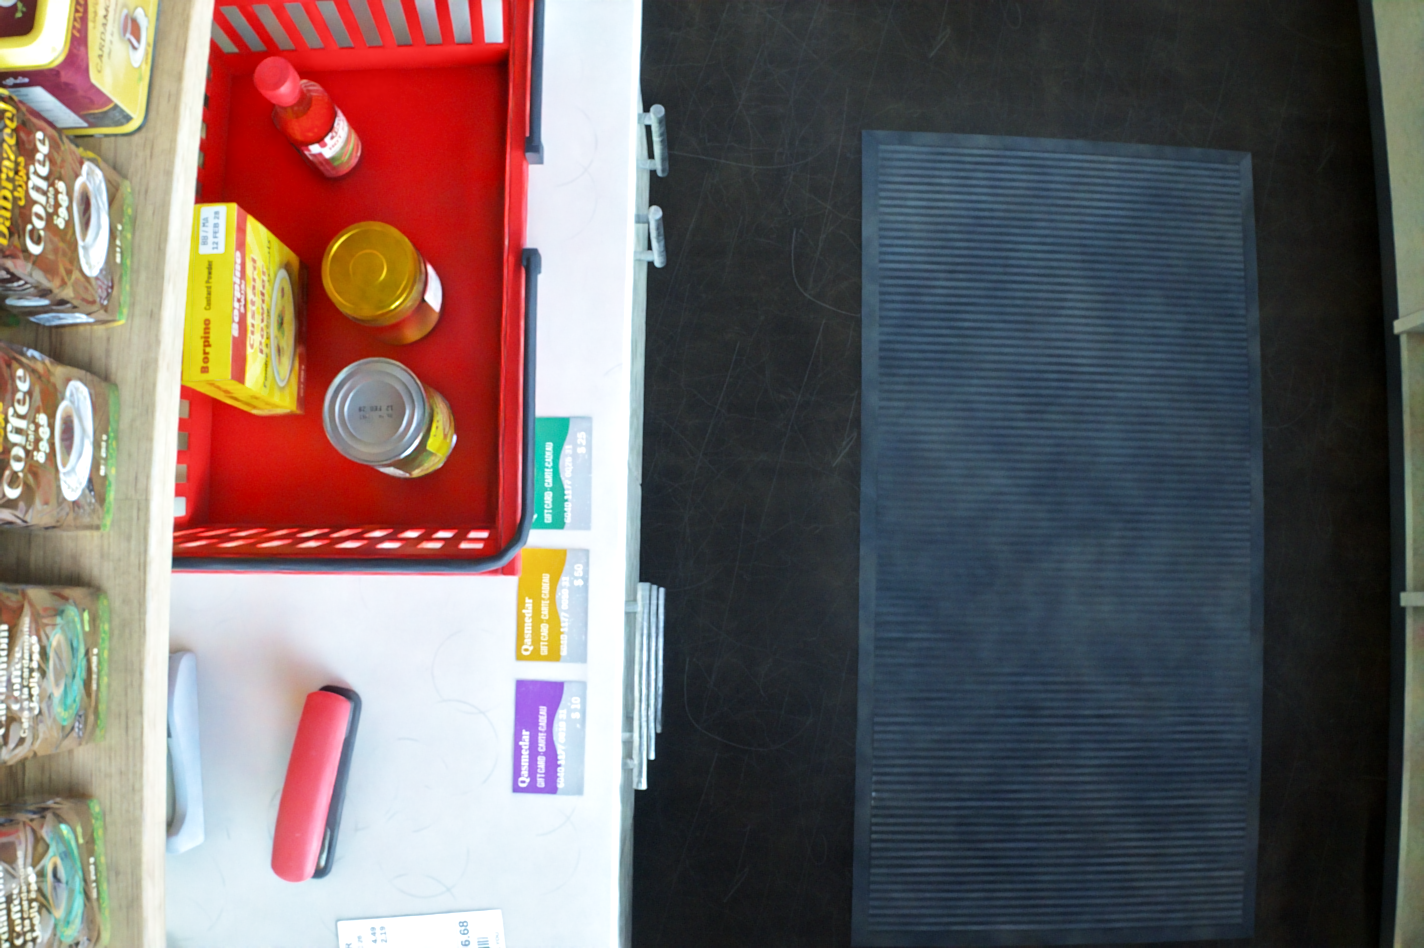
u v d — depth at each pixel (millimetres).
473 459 1005
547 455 1009
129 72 653
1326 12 1965
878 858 1870
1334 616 1900
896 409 1913
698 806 1880
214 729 995
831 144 1946
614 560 1004
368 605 1002
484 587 1003
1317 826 1878
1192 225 1934
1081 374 1917
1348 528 1909
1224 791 1876
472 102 1025
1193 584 1897
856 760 1884
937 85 1953
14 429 553
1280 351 1927
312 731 947
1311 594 1902
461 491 1004
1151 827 1872
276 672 998
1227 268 1929
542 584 1002
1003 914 1864
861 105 1951
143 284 674
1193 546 1900
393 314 921
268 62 852
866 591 1899
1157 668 1888
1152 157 1942
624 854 1560
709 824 1879
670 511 1909
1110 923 1863
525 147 789
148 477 667
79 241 605
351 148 985
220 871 987
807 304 1930
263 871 988
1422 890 1753
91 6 601
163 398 674
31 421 567
